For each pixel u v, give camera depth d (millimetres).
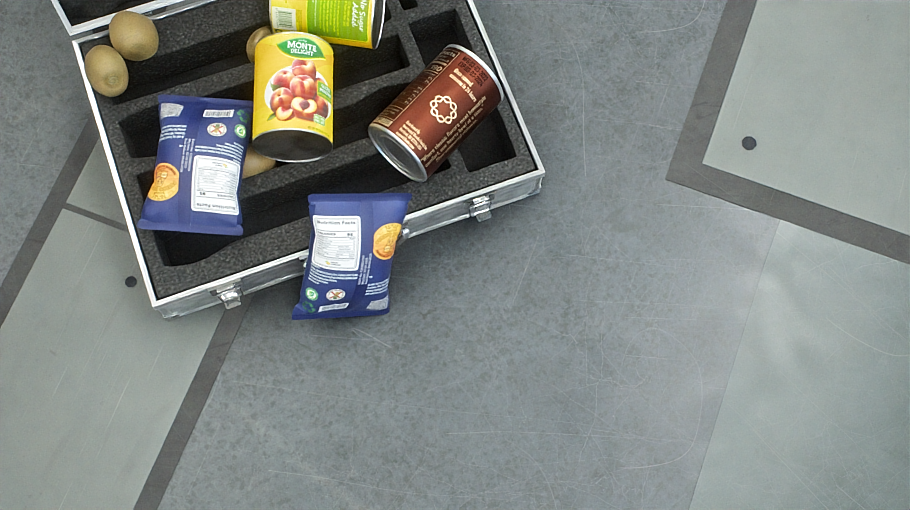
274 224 1076
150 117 1079
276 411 1032
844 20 1162
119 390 1033
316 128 986
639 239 1088
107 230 1080
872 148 1119
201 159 993
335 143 1102
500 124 1080
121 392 1033
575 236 1088
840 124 1126
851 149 1118
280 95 984
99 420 1025
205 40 1083
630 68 1143
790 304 1070
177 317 1052
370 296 1015
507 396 1040
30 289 1061
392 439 1026
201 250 1067
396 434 1027
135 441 1020
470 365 1048
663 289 1073
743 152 1115
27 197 1090
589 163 1111
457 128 998
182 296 1005
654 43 1152
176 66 1107
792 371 1051
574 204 1098
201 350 1046
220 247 1068
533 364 1049
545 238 1087
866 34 1157
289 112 979
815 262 1083
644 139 1120
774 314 1067
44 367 1039
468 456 1022
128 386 1035
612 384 1045
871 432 1035
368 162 1063
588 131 1121
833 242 1090
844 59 1148
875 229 1094
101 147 1105
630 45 1151
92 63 1021
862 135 1123
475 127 1024
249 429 1026
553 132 1120
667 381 1046
